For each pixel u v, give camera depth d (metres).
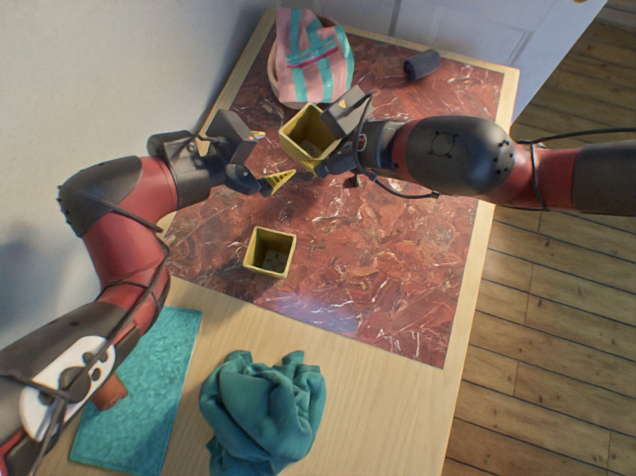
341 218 0.851
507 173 0.422
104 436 0.697
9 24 0.450
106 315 0.389
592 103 1.915
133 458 0.684
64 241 0.651
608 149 0.416
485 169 0.396
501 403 1.430
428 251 0.823
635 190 0.387
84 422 0.705
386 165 0.480
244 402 0.622
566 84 1.957
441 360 0.745
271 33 1.043
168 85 0.801
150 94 0.753
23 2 0.458
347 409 0.717
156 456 0.686
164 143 0.482
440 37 1.163
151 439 0.695
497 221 1.693
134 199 0.455
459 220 0.848
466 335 0.763
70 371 0.309
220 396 0.681
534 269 1.612
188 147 0.504
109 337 0.372
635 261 1.623
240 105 0.959
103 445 0.692
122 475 0.678
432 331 0.765
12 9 0.448
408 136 0.451
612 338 1.511
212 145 0.579
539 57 1.084
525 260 1.630
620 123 1.873
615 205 0.411
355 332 0.764
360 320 0.773
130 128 0.727
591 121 1.876
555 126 1.866
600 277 1.599
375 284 0.798
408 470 0.681
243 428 0.616
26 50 0.481
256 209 0.859
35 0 0.471
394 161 0.478
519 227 1.680
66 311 0.709
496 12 1.013
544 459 1.363
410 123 0.469
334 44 0.904
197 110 0.949
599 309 1.552
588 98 1.926
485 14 1.030
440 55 1.017
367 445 0.695
